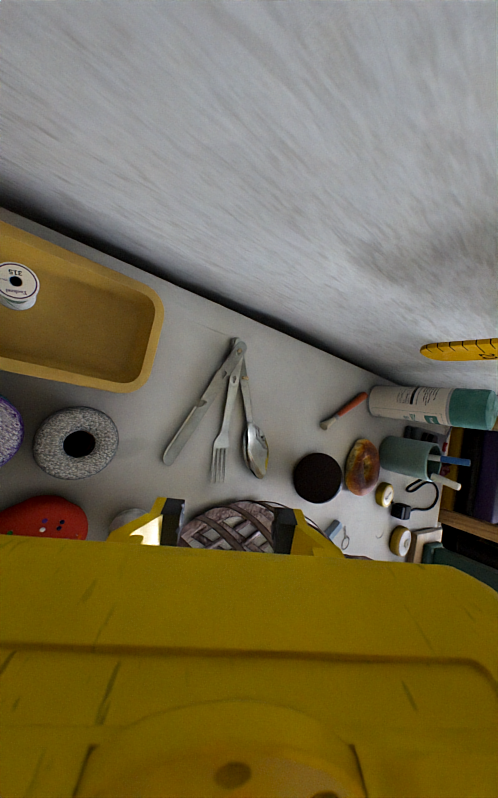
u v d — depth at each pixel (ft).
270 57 0.410
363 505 2.009
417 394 1.733
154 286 1.066
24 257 0.814
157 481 1.116
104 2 0.385
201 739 0.169
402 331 1.313
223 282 1.158
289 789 0.176
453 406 1.574
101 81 0.485
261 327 1.377
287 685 0.246
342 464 1.833
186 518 1.199
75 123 0.572
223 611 0.293
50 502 0.840
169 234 0.894
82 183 0.740
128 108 0.522
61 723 0.204
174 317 1.118
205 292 1.294
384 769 0.193
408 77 0.403
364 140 0.500
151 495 1.105
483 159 0.494
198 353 1.188
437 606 0.336
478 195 0.563
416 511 2.530
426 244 0.725
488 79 0.389
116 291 0.949
